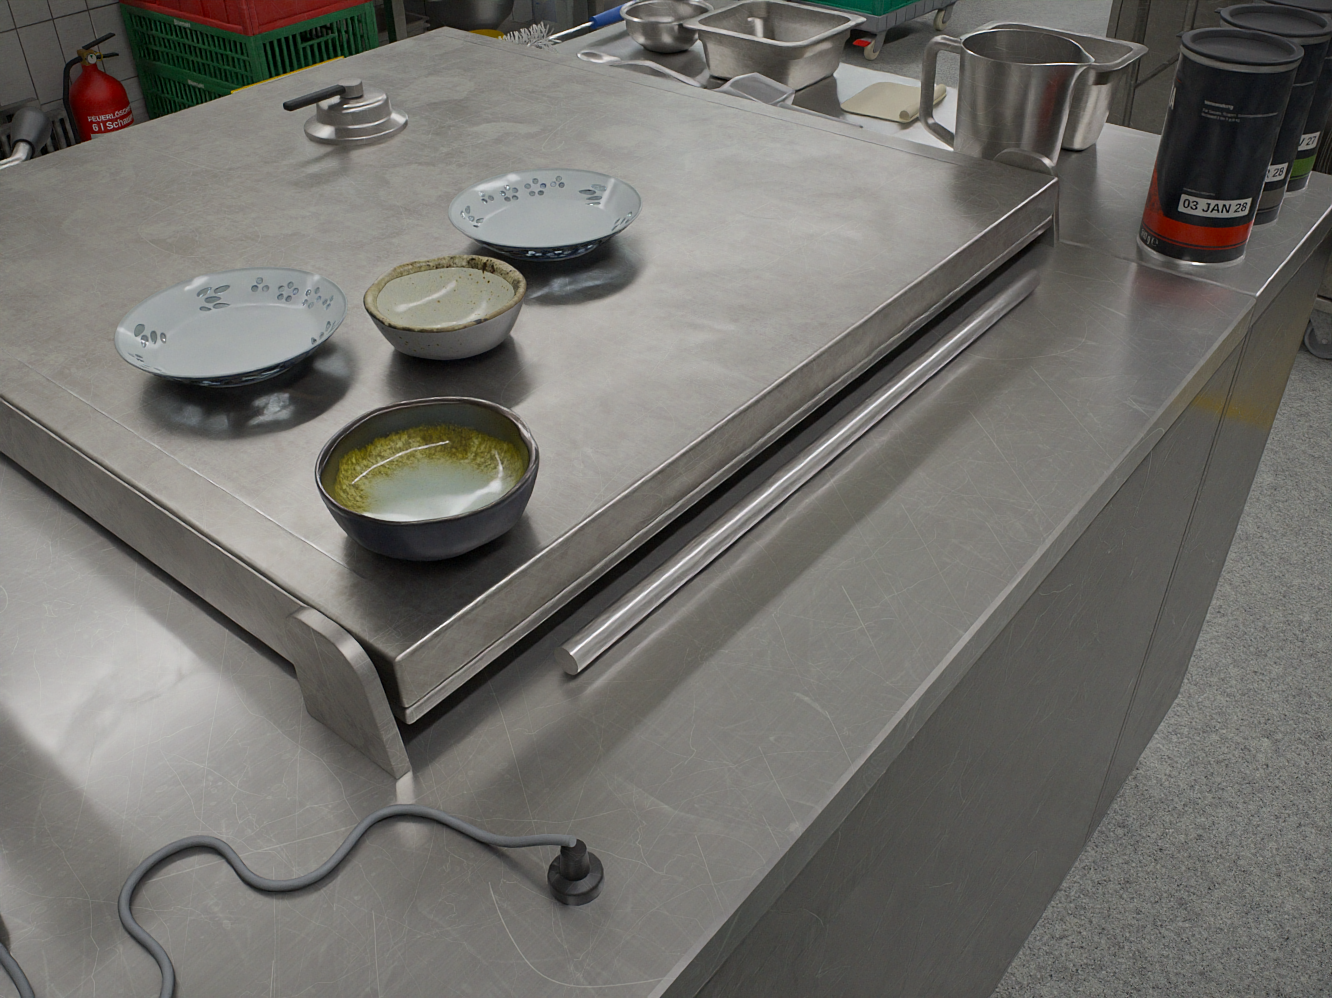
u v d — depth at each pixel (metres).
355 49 3.312
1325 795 1.690
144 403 0.759
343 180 1.049
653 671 0.656
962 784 0.801
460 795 0.589
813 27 1.484
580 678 0.652
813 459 0.784
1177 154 1.002
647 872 0.552
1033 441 0.829
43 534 0.759
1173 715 1.818
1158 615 1.218
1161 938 1.514
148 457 0.711
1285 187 1.092
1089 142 1.253
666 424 0.732
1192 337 0.942
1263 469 2.326
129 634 0.684
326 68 1.308
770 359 0.792
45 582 0.721
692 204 0.996
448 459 0.683
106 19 3.262
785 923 0.606
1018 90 1.081
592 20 1.590
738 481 0.795
